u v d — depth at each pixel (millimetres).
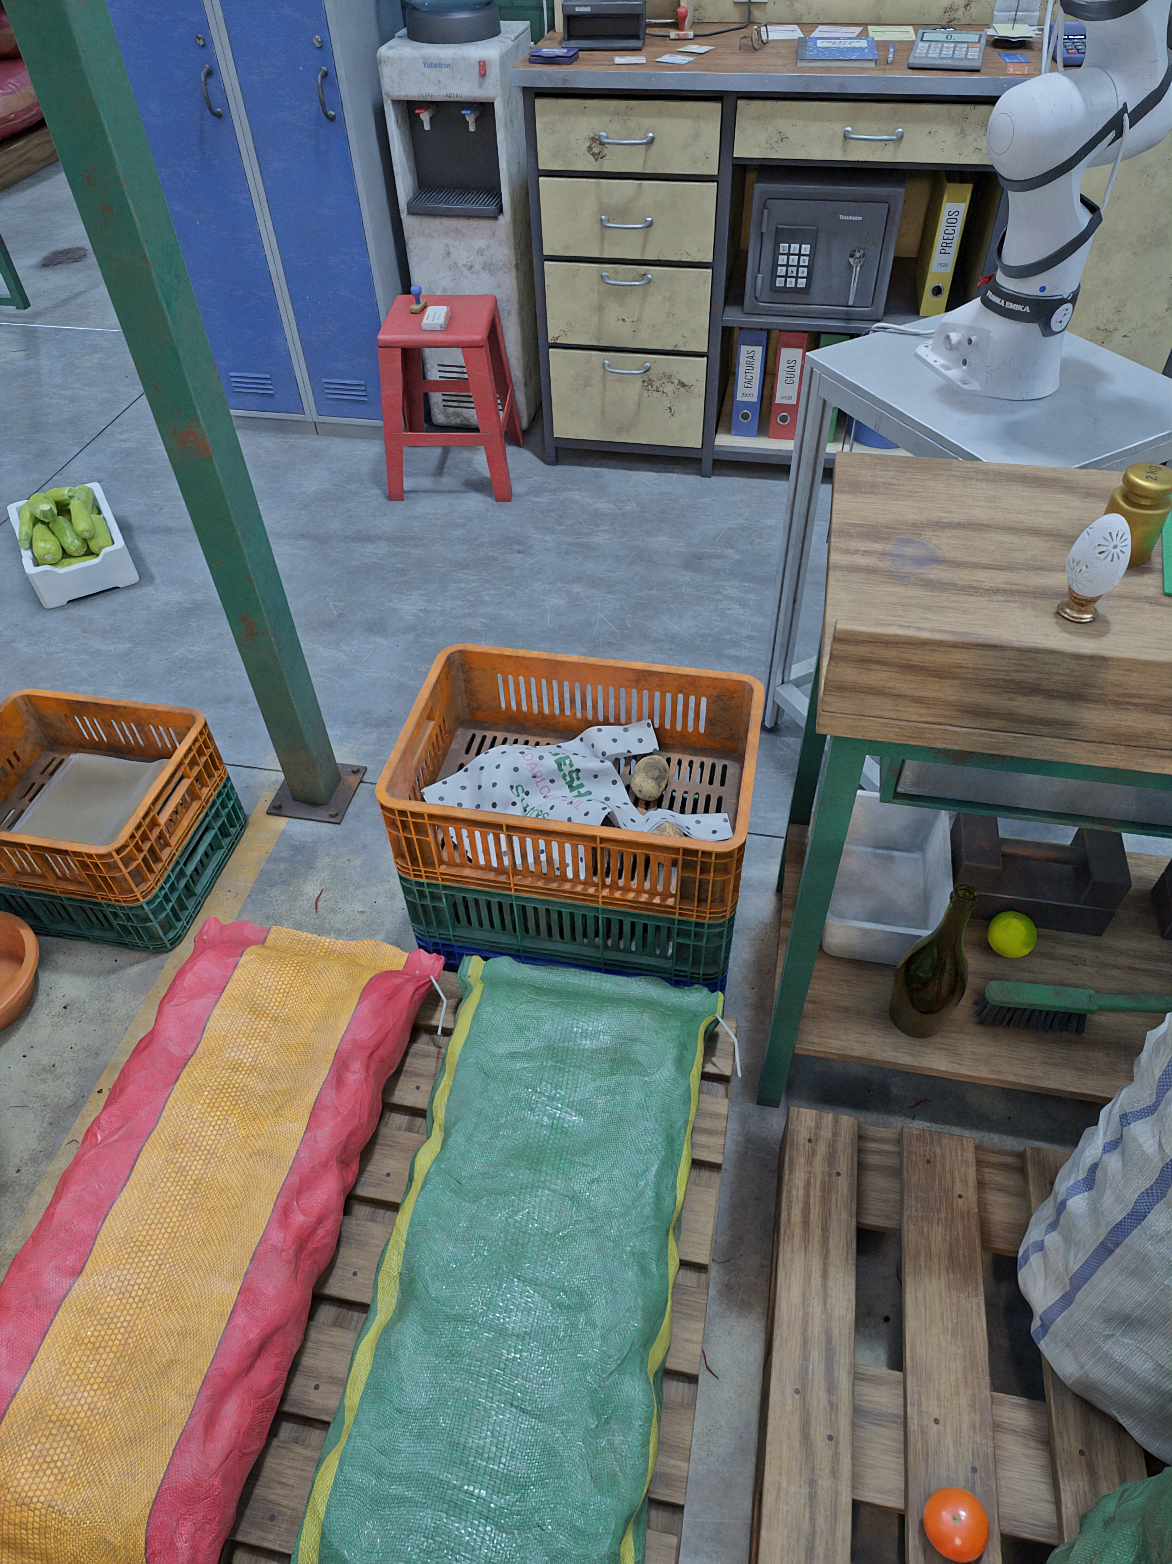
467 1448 1020
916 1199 1332
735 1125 1556
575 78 2213
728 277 2693
